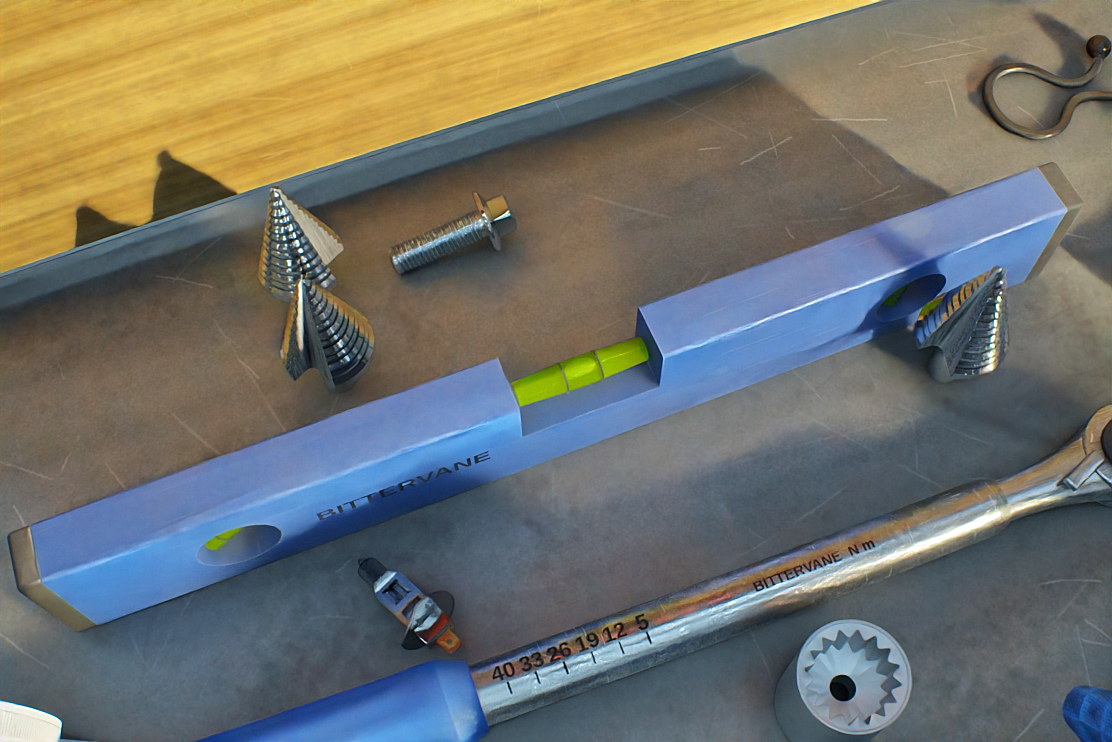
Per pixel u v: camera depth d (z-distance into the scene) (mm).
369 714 367
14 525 430
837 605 413
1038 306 467
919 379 453
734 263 478
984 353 416
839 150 504
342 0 404
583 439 434
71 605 388
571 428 421
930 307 427
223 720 397
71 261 483
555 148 506
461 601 416
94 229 456
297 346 415
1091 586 414
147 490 380
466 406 393
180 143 434
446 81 460
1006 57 528
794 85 520
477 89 471
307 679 403
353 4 408
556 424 413
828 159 501
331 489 389
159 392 455
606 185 496
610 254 481
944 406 448
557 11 449
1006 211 426
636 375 422
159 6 376
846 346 456
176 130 428
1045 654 403
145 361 461
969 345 413
